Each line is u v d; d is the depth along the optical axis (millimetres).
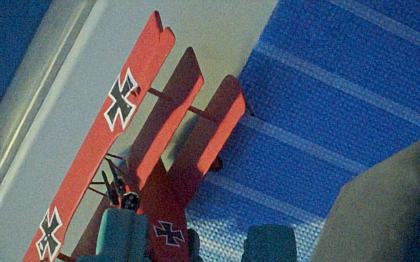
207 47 262
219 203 285
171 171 264
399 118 270
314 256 81
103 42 263
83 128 276
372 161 277
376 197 71
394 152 276
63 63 269
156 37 237
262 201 285
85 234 275
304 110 269
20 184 286
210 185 282
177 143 278
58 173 284
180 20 259
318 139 274
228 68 265
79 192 257
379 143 274
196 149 256
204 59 264
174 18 259
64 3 452
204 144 253
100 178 284
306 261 296
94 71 267
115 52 264
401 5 253
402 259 62
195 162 255
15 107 474
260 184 282
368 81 264
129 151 263
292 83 265
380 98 267
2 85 1311
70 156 281
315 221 288
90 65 266
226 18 258
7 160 285
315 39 259
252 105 269
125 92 245
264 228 224
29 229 294
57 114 274
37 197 288
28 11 1256
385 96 267
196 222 289
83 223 293
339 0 253
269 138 274
